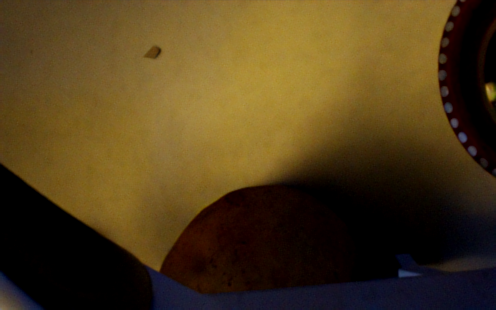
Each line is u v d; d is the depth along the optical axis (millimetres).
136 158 302
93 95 306
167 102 297
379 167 273
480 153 235
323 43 277
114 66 303
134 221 304
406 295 183
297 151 282
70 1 308
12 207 85
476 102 247
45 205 90
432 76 266
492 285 184
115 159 305
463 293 181
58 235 88
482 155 235
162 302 88
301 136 281
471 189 263
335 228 240
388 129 271
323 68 277
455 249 266
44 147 315
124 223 305
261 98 285
